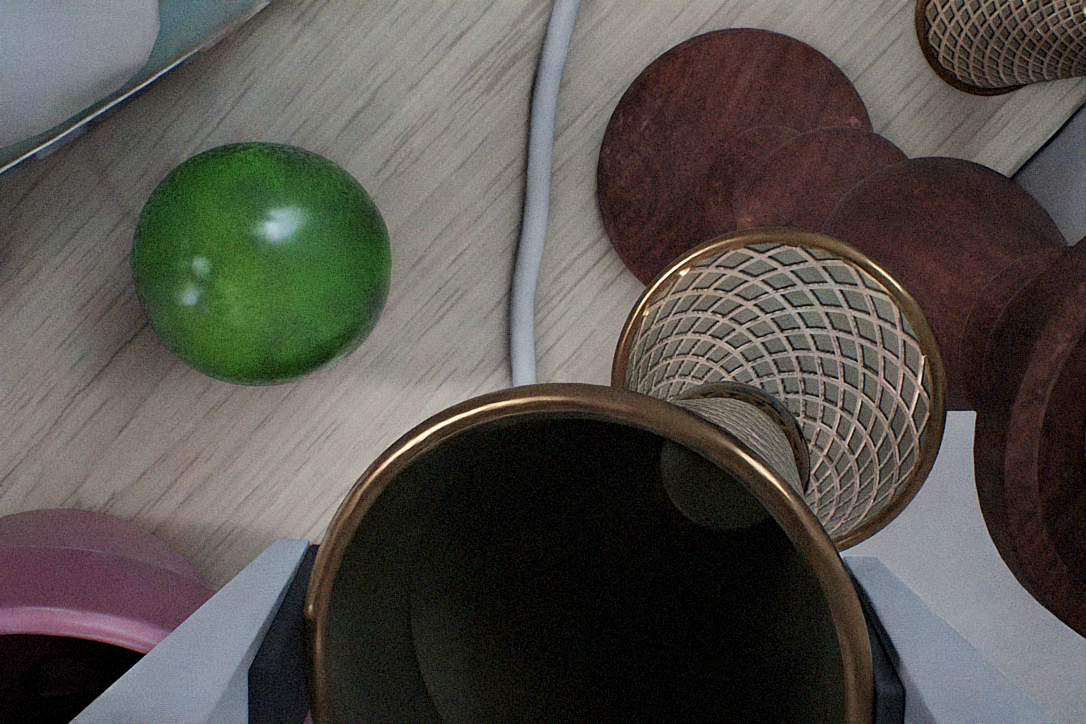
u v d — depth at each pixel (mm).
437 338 476
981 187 341
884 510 241
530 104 465
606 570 189
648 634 184
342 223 416
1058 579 266
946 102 489
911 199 342
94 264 452
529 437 156
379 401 477
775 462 162
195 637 136
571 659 175
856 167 402
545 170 464
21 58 312
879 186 351
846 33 478
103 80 344
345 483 482
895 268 336
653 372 227
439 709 157
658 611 188
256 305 408
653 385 225
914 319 236
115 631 346
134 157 447
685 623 186
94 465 466
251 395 470
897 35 481
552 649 174
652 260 472
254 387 469
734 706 167
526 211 467
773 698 161
